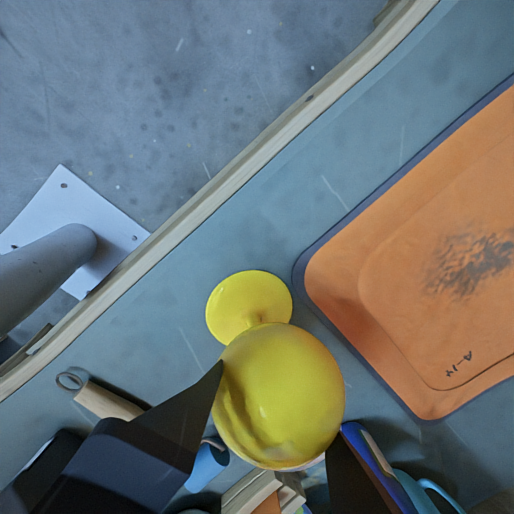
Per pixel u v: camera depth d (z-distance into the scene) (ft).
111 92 2.914
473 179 0.825
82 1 2.706
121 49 2.820
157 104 3.035
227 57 3.017
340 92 0.698
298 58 3.151
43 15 2.702
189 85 3.036
